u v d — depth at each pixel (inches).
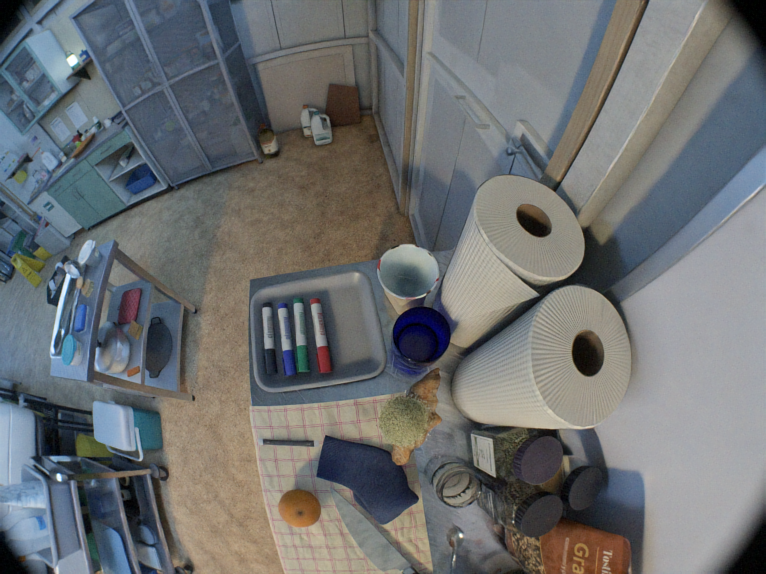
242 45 54.23
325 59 65.94
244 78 59.39
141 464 39.58
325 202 69.86
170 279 61.62
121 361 31.93
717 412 2.89
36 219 65.39
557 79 11.35
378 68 68.27
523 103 15.93
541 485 10.92
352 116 83.43
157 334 47.94
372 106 84.90
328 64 67.67
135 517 26.51
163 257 64.89
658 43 2.85
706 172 3.96
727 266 3.03
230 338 54.82
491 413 11.46
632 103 5.43
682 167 5.08
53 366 20.45
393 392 17.41
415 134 45.19
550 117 13.65
